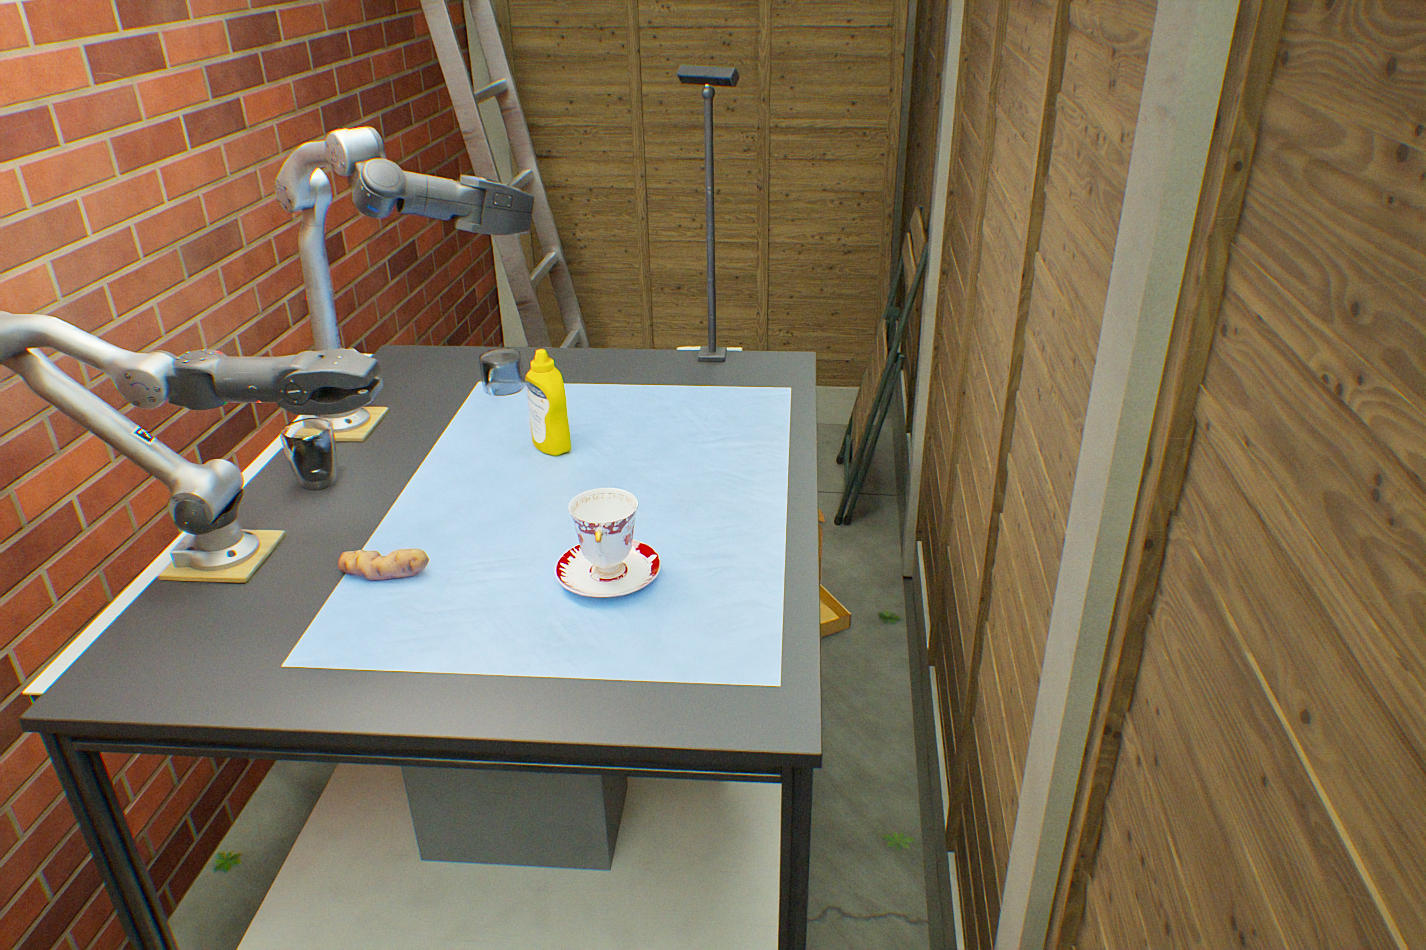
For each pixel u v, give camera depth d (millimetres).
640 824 1970
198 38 2043
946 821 2070
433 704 1313
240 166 2204
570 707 1305
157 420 1969
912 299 2960
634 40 3426
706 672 1359
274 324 2364
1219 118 715
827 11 3332
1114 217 1042
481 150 2879
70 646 1433
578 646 1411
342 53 2627
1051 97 1340
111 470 1849
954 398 2200
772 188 3619
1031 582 1383
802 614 1469
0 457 1600
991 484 1648
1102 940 962
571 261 3835
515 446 1941
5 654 1627
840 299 3785
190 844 2131
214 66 2098
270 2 2291
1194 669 762
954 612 2168
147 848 1994
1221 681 710
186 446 2061
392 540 1656
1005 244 1713
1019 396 1518
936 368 2726
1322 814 556
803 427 1996
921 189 3547
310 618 1477
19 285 1623
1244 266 695
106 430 1496
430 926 1778
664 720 1281
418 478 1837
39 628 1695
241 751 1314
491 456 1907
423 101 3144
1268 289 655
